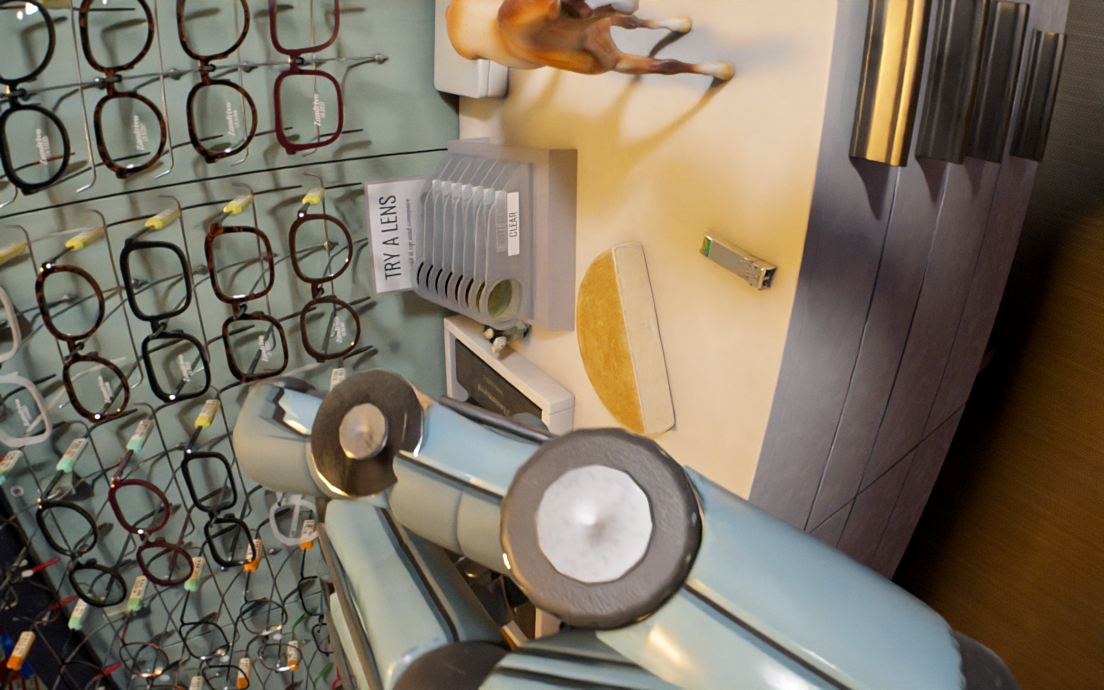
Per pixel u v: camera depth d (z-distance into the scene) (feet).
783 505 1.499
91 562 1.399
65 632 1.735
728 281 1.245
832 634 0.170
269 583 2.295
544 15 0.776
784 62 0.999
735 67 1.089
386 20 1.766
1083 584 2.625
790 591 0.183
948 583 3.364
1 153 0.985
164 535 1.945
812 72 0.960
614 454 0.225
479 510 0.237
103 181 1.458
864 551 2.262
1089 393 2.500
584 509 0.218
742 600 0.182
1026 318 2.719
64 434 1.618
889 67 0.967
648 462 0.220
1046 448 2.736
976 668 0.172
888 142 1.012
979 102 1.343
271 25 1.236
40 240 1.402
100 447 1.706
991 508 3.059
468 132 2.002
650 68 1.026
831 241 1.144
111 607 1.851
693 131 1.220
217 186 1.666
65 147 1.037
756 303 1.197
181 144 1.490
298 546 2.285
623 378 1.458
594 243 1.587
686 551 0.205
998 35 1.254
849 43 0.952
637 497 0.215
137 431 1.562
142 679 2.068
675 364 1.439
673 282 1.381
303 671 2.578
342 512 0.328
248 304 1.863
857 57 0.980
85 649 1.873
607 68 1.000
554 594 0.210
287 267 1.898
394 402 0.266
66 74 1.292
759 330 1.206
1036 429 2.771
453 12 1.091
